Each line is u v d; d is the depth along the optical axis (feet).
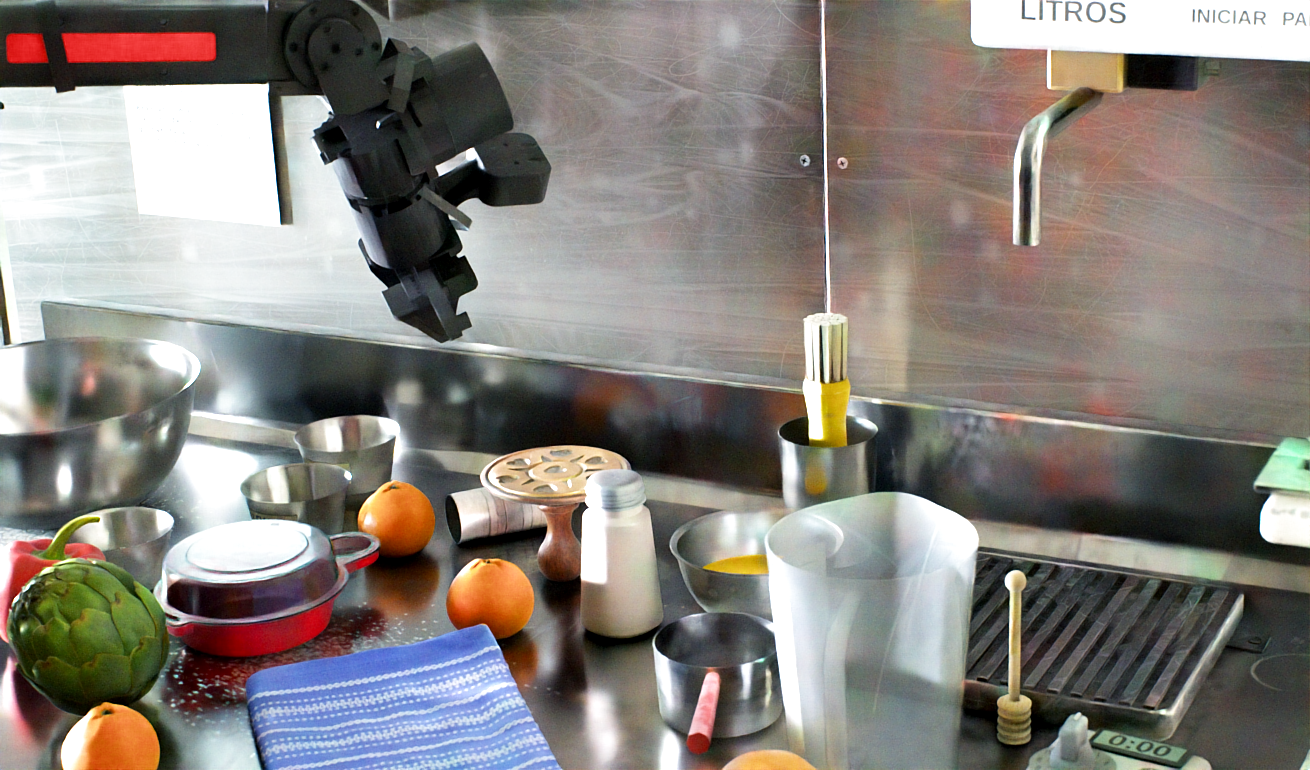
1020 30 4.843
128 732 4.498
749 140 5.623
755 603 5.087
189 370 6.167
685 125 5.689
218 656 5.153
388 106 4.676
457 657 4.954
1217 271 5.196
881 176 5.494
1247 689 4.777
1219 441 5.244
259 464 6.316
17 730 4.850
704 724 4.374
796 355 5.750
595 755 4.630
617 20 5.682
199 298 6.561
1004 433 5.479
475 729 4.685
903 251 5.530
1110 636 4.873
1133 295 5.304
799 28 5.471
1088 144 5.241
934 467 5.591
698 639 4.872
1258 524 5.263
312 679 4.898
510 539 5.726
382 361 6.246
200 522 5.927
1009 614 4.999
